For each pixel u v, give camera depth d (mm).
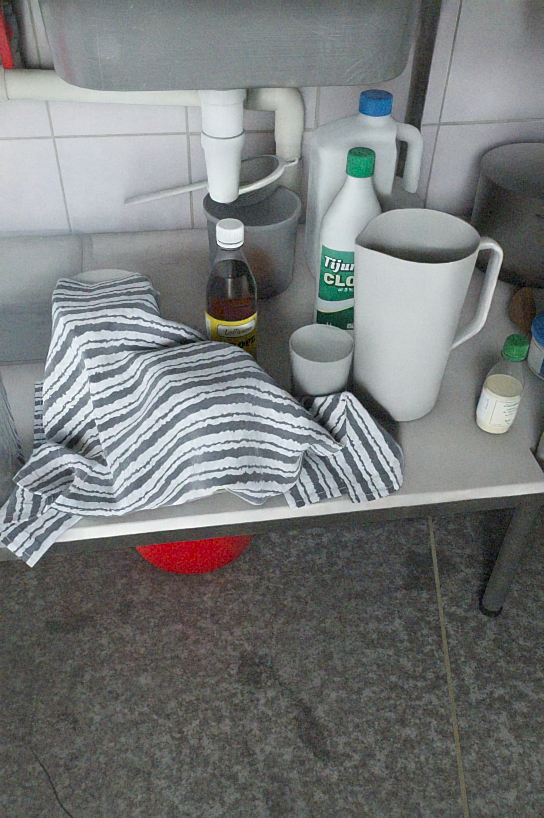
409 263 787
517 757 960
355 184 933
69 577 1147
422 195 1342
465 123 1266
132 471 785
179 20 628
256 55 657
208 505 836
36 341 1056
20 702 998
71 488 816
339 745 965
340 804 912
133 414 808
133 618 1096
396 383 902
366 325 872
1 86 1053
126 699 1004
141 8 618
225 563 1160
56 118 1159
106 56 640
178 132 1202
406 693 1020
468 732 982
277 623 1095
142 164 1227
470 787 931
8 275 1183
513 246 1155
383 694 1018
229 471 755
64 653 1052
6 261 1214
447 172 1319
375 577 1160
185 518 823
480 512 1265
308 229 1189
